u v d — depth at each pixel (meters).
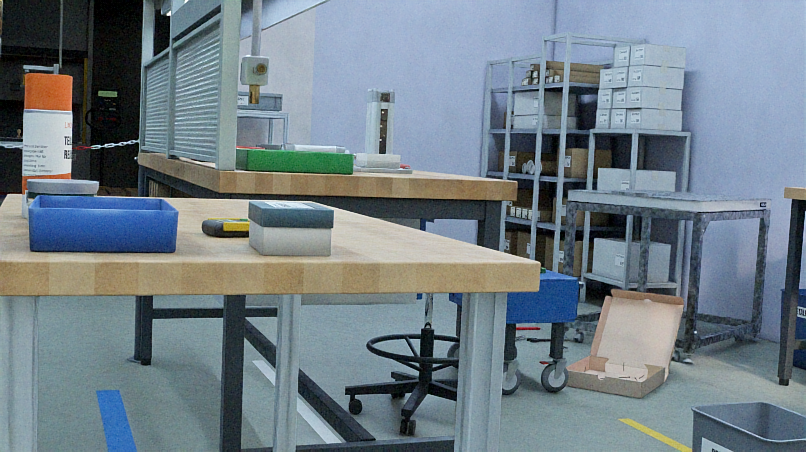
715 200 4.624
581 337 5.012
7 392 0.927
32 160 1.312
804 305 4.582
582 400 3.839
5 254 0.937
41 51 10.257
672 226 6.171
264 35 6.854
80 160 10.498
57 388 3.635
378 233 1.355
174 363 4.139
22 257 0.921
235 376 2.229
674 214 4.621
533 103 6.752
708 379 4.303
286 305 1.968
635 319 4.484
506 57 7.521
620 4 6.769
